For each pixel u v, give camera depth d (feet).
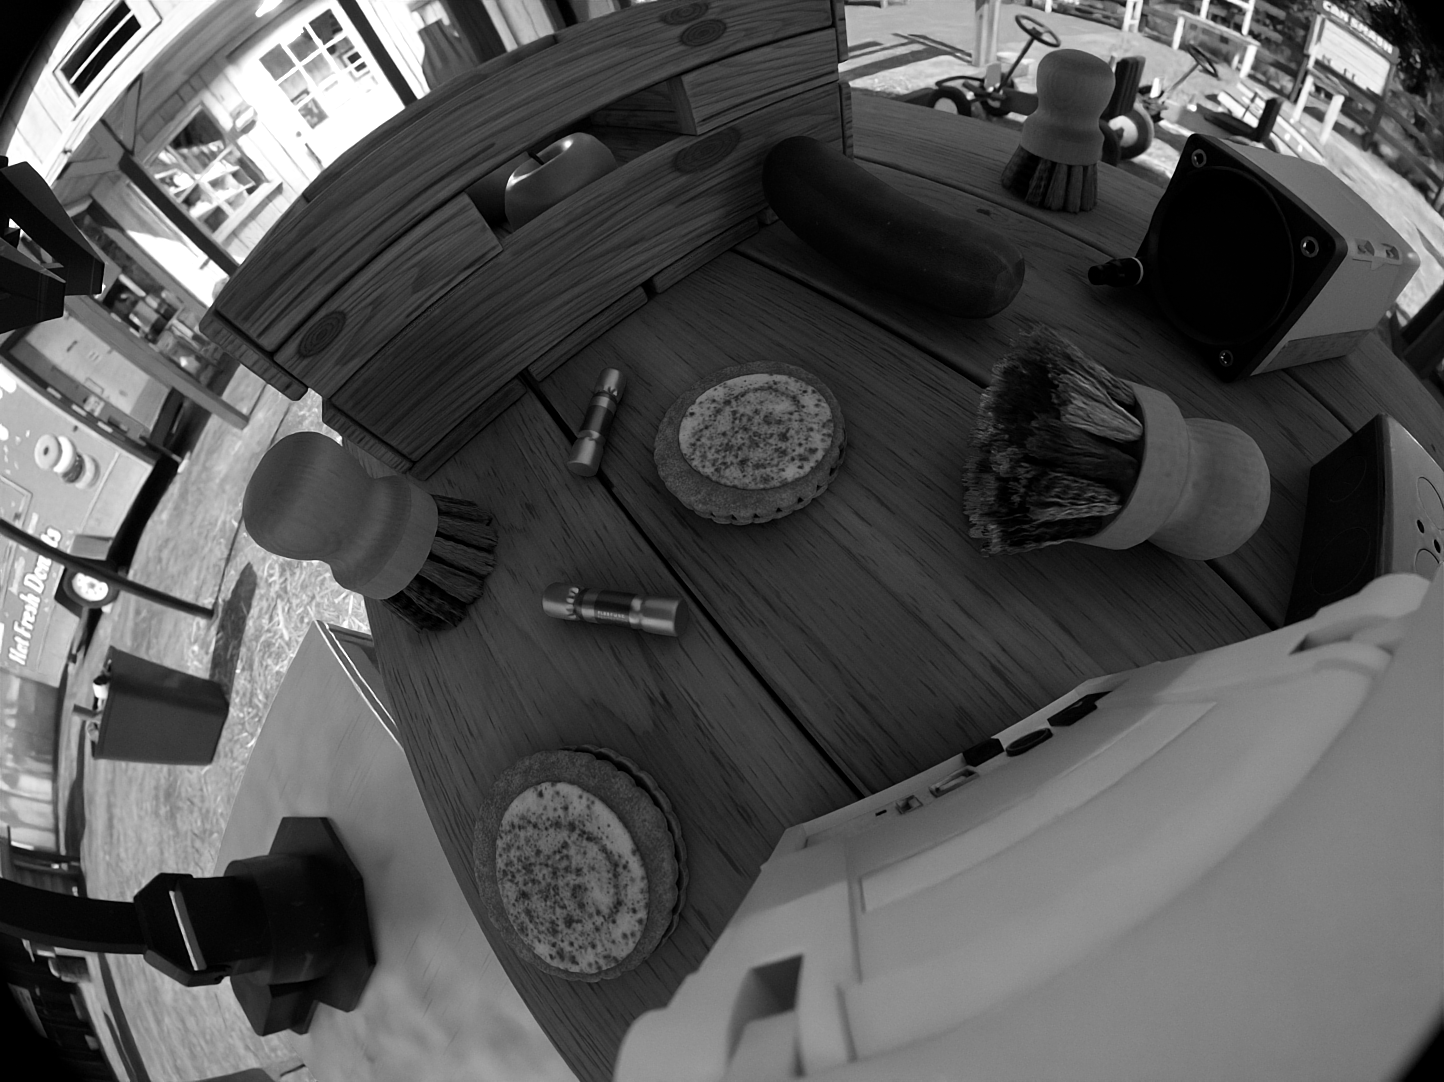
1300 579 0.313
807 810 0.373
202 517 5.893
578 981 0.334
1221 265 0.374
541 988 0.333
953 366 0.557
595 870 0.344
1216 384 0.442
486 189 0.907
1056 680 0.368
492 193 0.922
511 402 0.693
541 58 0.361
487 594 0.550
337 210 0.343
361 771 1.053
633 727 0.439
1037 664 0.379
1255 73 7.383
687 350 0.657
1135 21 8.826
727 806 0.389
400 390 0.548
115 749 2.099
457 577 0.521
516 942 0.327
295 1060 1.283
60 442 4.149
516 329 0.612
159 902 0.423
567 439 0.645
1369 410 0.348
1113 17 11.020
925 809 0.256
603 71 0.412
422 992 0.744
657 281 0.713
